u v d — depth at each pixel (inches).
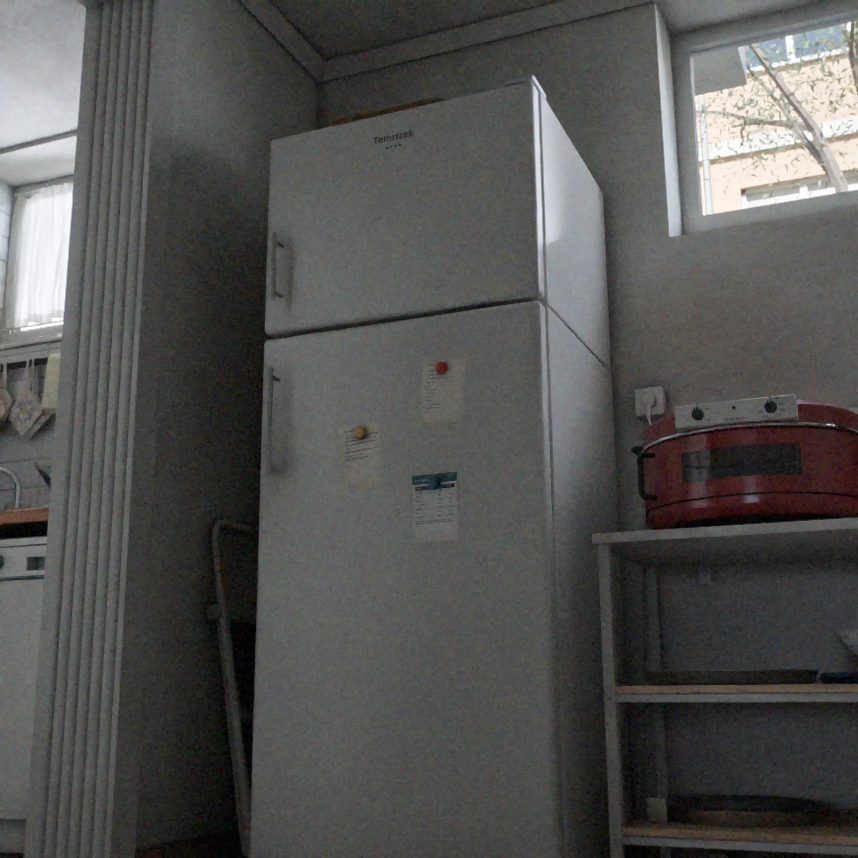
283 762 94.65
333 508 97.98
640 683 111.25
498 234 97.29
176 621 104.14
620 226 122.63
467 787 87.83
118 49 107.07
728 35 132.57
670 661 110.55
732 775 106.01
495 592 90.38
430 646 91.61
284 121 133.84
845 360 110.02
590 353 109.60
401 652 92.52
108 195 103.49
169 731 101.53
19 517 117.18
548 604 88.62
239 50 125.48
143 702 98.49
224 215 119.06
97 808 89.50
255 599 117.32
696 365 115.88
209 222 116.18
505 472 92.27
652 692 89.52
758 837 84.14
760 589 108.62
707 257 117.90
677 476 94.16
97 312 100.78
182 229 111.41
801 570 107.49
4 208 172.77
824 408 91.89
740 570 109.75
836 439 91.74
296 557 98.41
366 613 94.55
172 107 106.54
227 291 118.13
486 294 96.50
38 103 151.62
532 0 129.68
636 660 111.89
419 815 88.89
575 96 128.31
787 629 106.85
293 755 94.42
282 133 133.07
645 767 109.33
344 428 99.24
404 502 95.36
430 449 95.45
